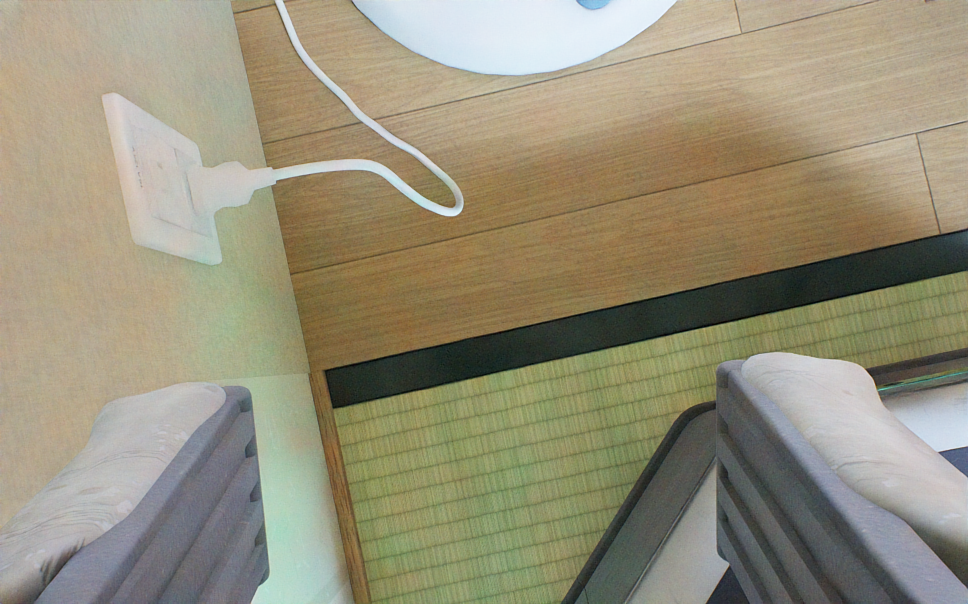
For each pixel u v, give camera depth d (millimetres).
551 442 796
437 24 779
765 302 794
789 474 83
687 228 799
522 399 798
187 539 83
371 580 797
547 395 798
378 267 807
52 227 408
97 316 431
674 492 607
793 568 82
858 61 799
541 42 776
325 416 791
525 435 797
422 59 813
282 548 623
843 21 801
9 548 73
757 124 800
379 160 811
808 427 86
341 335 806
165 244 515
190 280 561
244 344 638
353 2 803
